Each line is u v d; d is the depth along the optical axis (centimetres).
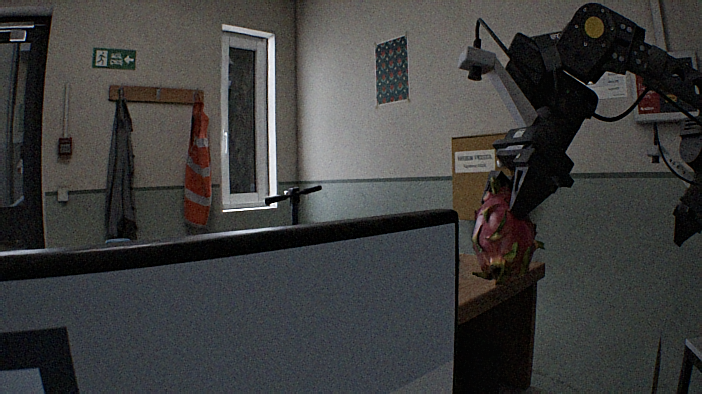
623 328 145.4
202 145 247.6
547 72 42.0
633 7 134.6
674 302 128.1
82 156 207.7
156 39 237.4
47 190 192.2
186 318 18.6
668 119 123.6
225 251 20.1
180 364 18.3
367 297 26.5
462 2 199.9
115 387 16.0
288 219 311.8
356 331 25.9
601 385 151.5
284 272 22.4
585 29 39.6
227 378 20.0
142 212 235.3
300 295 23.1
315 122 297.8
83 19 201.5
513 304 81.4
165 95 242.5
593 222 156.5
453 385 33.4
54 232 195.3
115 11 216.1
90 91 209.3
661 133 131.7
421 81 223.7
